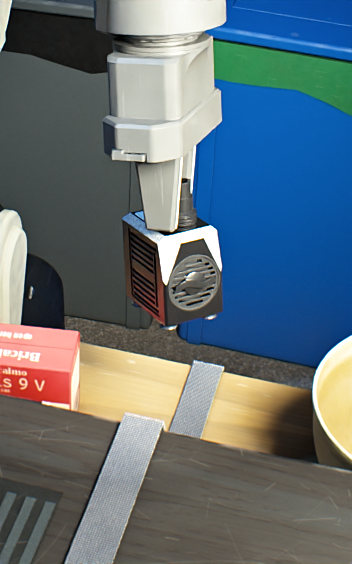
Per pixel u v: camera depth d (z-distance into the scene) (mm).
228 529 728
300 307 2063
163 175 866
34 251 2159
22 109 2021
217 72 1895
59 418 800
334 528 729
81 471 763
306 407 1020
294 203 1969
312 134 1900
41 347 964
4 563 701
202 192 2006
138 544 717
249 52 1863
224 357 2139
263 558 710
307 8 1919
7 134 2051
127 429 790
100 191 2066
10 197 2113
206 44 855
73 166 2053
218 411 1015
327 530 728
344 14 1905
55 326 1746
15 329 981
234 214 2012
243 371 2111
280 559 710
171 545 717
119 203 2069
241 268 2059
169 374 1050
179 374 1050
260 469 768
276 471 766
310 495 751
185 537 722
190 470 766
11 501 739
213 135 1948
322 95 1861
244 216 2008
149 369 1054
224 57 1877
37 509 736
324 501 747
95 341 2165
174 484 756
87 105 1990
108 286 2161
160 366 1058
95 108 1989
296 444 986
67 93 1987
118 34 851
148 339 2173
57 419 799
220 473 764
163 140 823
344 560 710
